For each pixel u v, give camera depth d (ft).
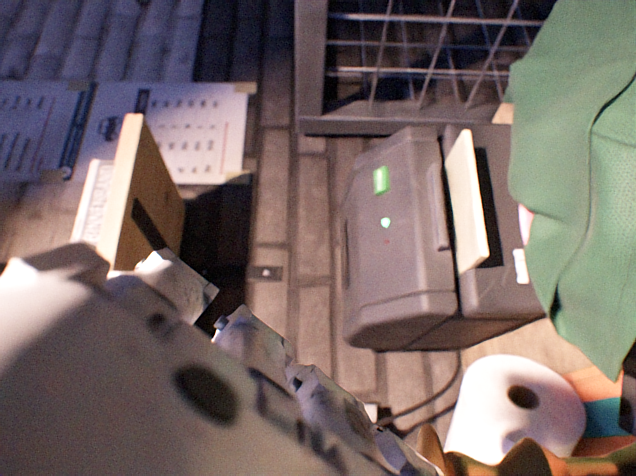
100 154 2.464
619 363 0.965
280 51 2.845
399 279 1.356
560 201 1.114
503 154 1.420
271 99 2.678
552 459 0.632
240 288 2.177
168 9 2.980
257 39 2.889
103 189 1.751
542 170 1.147
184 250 2.248
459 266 1.330
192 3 3.008
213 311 2.121
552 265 1.094
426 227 1.348
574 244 1.054
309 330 2.100
